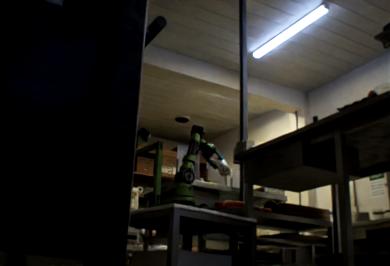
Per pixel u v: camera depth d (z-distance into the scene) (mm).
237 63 5775
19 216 518
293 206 2808
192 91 6645
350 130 1944
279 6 4574
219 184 3170
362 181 5226
